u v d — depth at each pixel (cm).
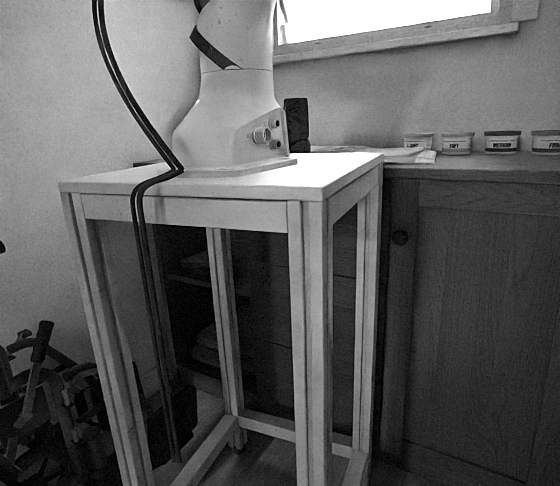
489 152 94.4
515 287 74.5
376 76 113.4
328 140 126.6
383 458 105.5
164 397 55.2
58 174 101.2
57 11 96.0
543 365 75.9
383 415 97.6
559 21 89.6
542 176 65.6
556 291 71.1
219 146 51.7
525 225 70.7
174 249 132.0
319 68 121.3
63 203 56.5
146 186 46.9
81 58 102.5
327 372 49.8
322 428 49.8
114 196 52.4
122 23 111.4
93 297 60.1
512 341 77.6
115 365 63.6
